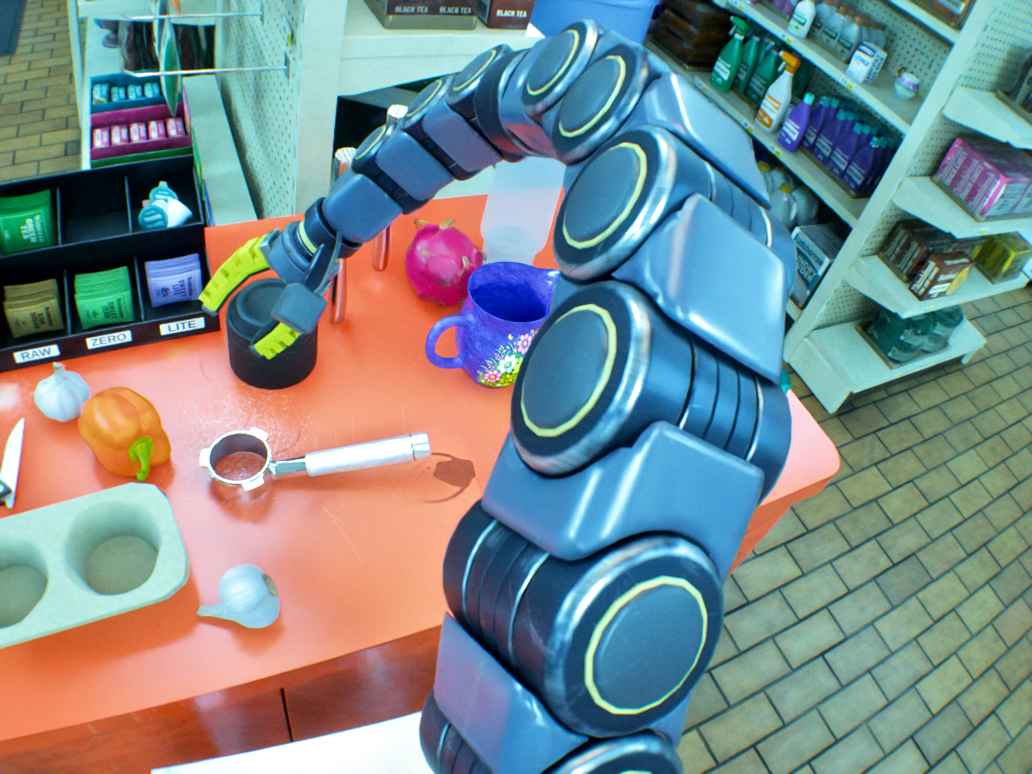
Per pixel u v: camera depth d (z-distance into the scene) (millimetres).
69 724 489
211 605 581
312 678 609
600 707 169
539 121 299
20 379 694
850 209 2150
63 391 652
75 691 508
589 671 165
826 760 1471
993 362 2736
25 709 484
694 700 1526
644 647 169
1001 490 2216
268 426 737
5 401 671
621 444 173
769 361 199
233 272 519
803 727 1522
